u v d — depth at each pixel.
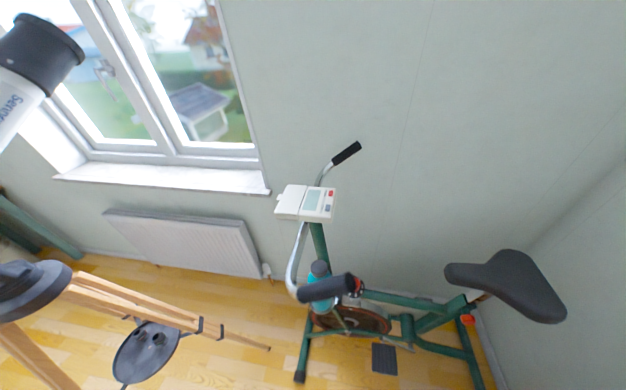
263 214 1.066
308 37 0.553
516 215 0.807
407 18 0.496
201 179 1.024
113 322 1.334
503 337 1.017
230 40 0.588
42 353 0.466
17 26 0.409
